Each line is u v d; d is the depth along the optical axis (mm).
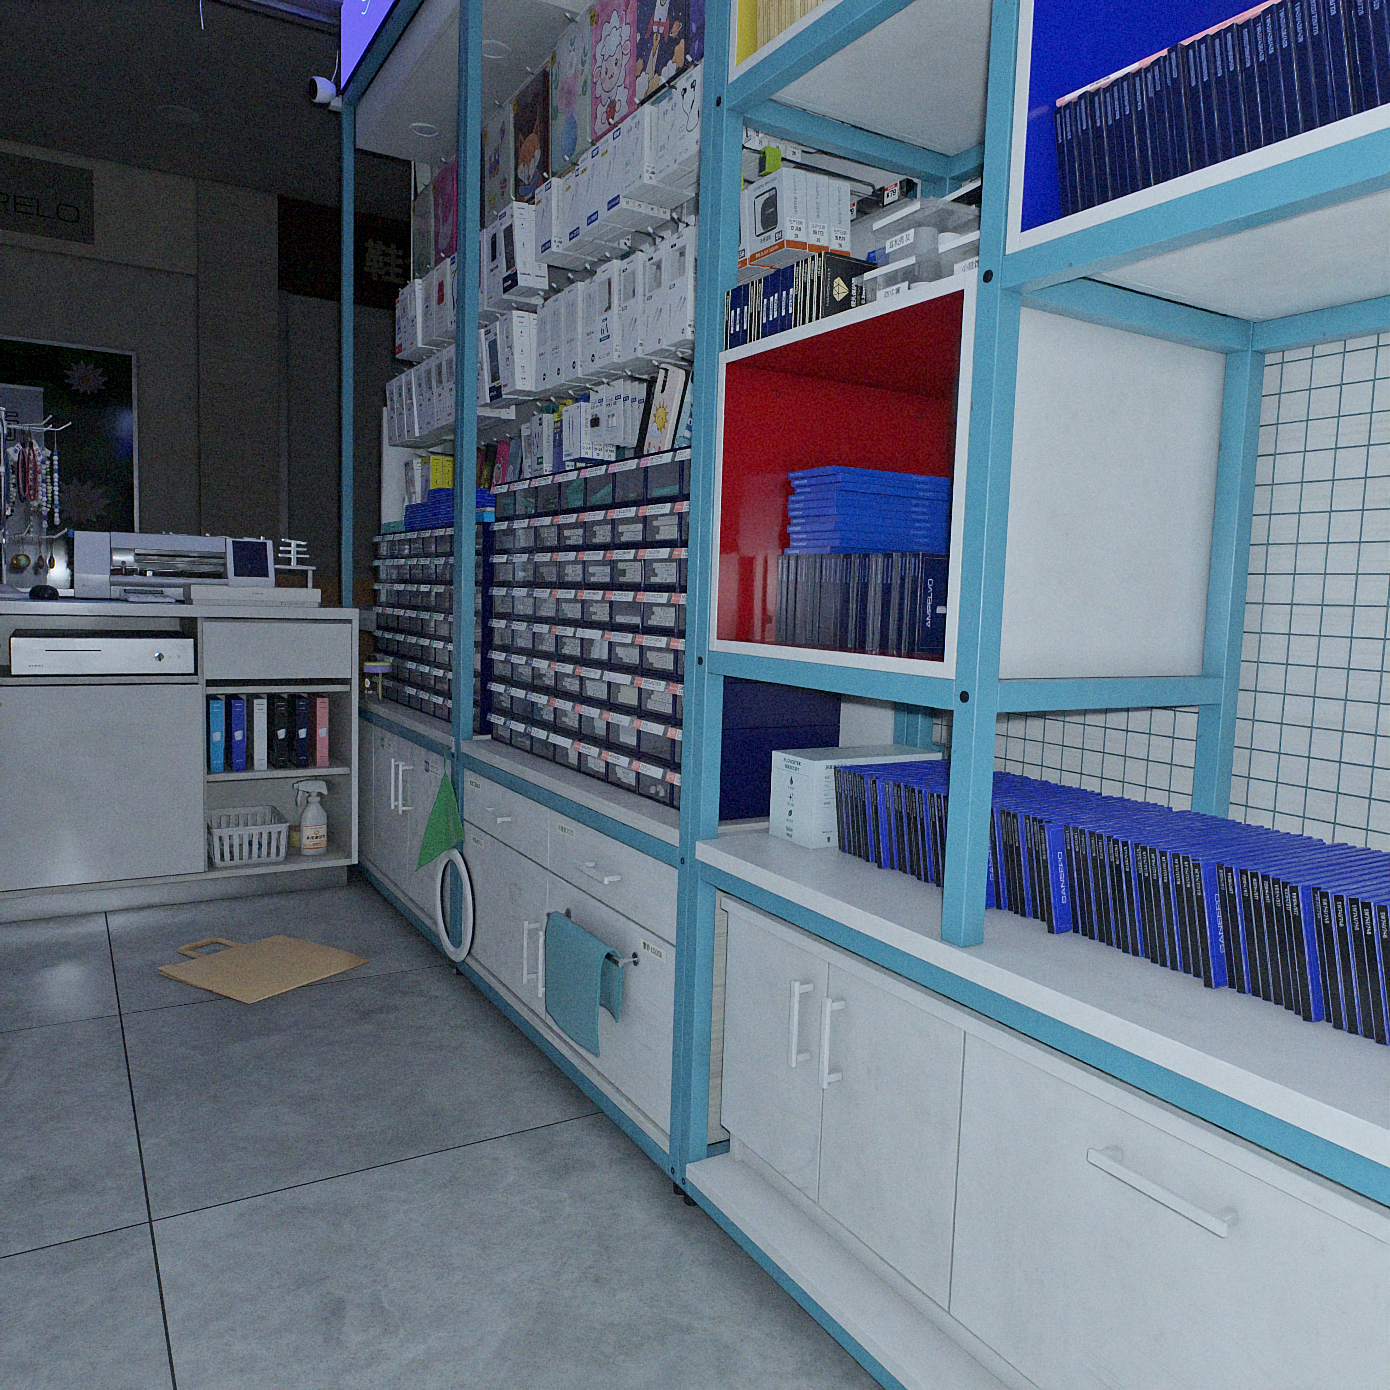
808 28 1232
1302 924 891
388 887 2903
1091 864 1089
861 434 1527
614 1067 1740
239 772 2904
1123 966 1013
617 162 1997
